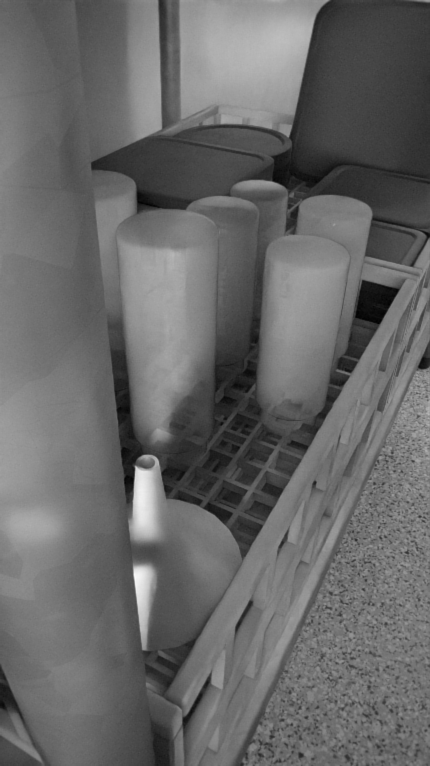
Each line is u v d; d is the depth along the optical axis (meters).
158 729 0.284
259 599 0.407
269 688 0.492
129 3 1.170
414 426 1.145
